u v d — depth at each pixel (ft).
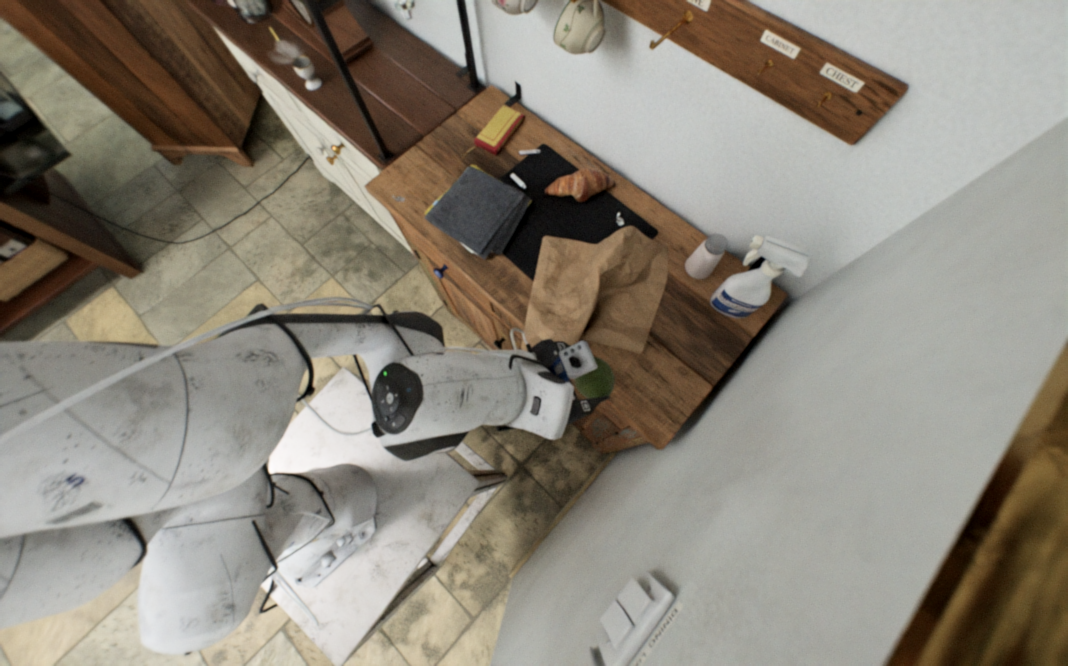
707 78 2.173
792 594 0.816
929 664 0.456
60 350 0.730
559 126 3.340
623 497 2.765
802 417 1.373
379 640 4.467
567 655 1.548
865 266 2.046
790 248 2.084
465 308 4.352
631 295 2.788
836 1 1.589
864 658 0.602
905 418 0.926
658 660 1.032
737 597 0.954
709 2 1.848
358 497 2.450
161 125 5.915
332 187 6.465
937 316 1.133
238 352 0.983
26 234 5.695
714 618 0.968
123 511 0.780
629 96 2.621
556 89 3.053
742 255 2.919
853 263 2.277
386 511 2.597
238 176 6.583
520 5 2.323
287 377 1.056
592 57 2.608
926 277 1.373
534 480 4.970
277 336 1.102
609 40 2.431
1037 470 0.517
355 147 3.446
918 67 1.558
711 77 2.154
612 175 3.145
